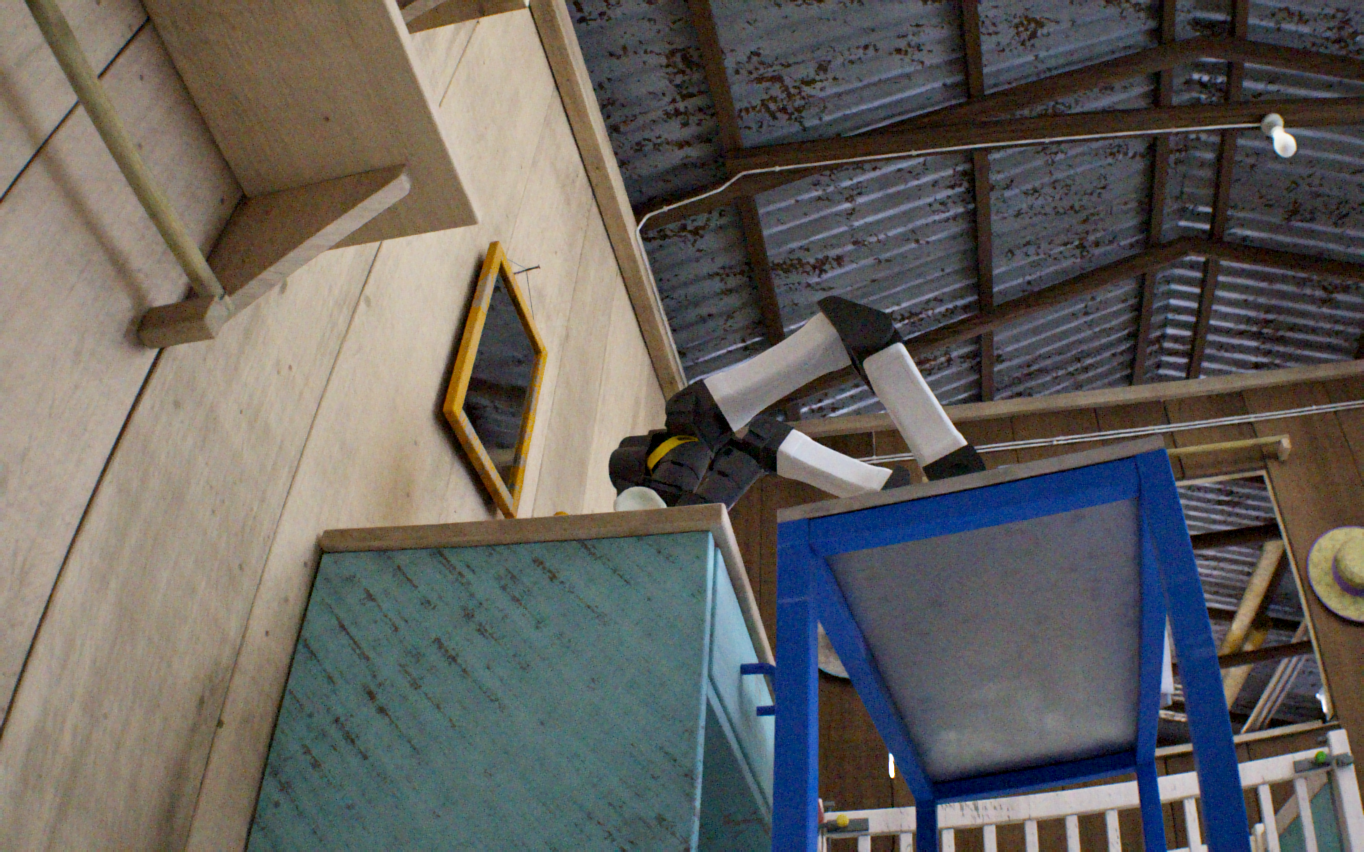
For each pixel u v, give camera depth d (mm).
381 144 1033
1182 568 788
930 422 1201
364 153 1042
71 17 804
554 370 2136
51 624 734
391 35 936
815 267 3204
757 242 2996
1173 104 3122
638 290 2794
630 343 2783
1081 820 2317
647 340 2931
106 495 828
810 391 3380
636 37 2523
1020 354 3743
